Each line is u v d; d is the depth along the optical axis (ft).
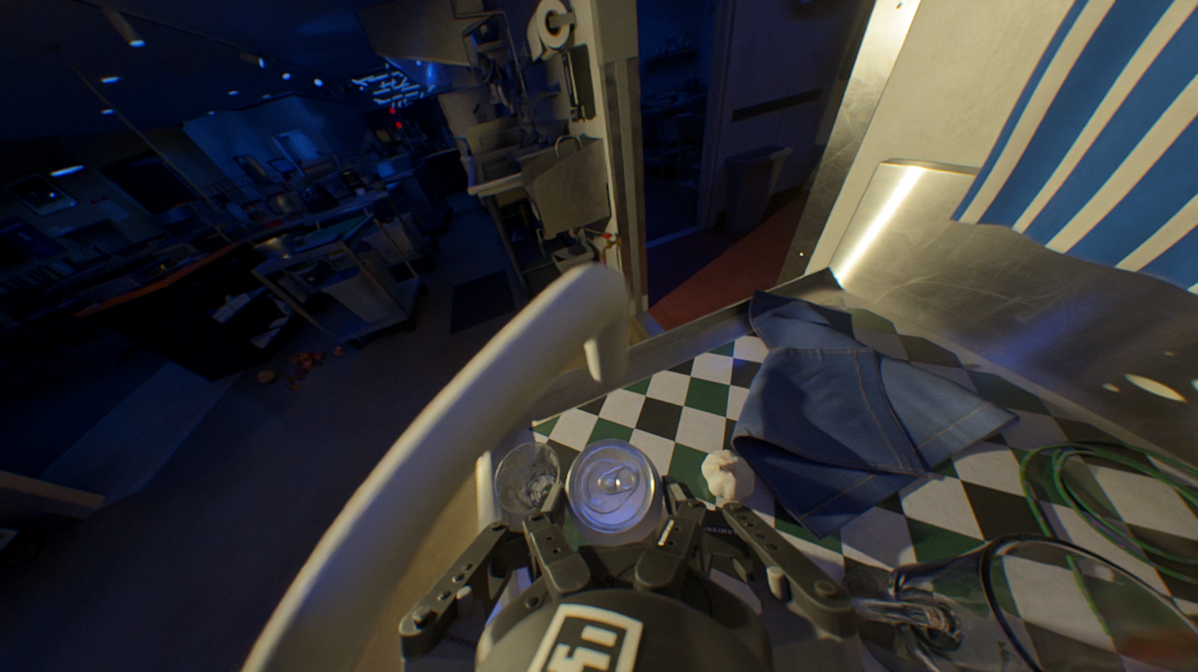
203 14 5.687
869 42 1.100
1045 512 0.713
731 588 0.744
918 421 0.943
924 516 0.767
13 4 3.620
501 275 8.911
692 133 8.875
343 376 6.577
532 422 1.276
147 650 3.097
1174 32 0.385
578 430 1.197
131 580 3.786
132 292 5.721
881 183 1.187
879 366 1.063
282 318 8.987
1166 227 0.446
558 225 4.539
